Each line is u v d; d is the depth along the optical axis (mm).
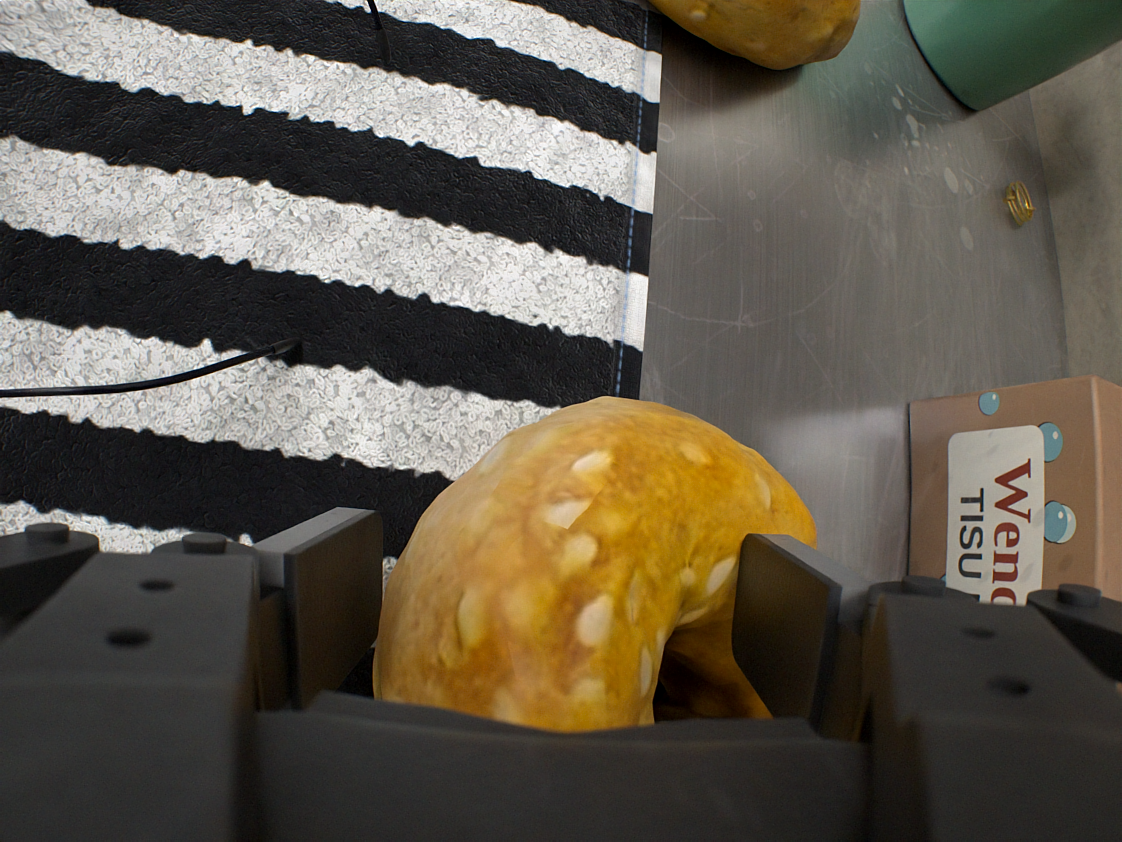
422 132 132
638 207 155
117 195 102
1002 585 162
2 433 90
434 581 85
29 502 92
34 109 95
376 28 128
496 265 137
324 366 120
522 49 144
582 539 86
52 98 96
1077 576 140
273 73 117
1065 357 275
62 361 96
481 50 139
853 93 210
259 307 115
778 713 79
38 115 95
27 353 93
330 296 121
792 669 77
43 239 95
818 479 180
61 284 97
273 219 117
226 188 113
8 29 94
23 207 94
